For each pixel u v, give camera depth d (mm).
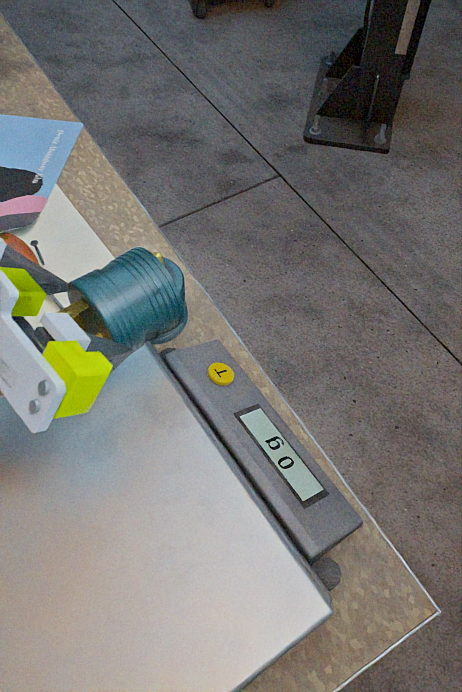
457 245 1708
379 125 1984
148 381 423
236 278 1637
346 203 1805
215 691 316
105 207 584
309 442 444
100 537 361
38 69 716
